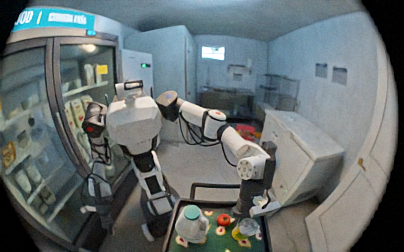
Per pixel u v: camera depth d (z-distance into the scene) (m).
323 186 0.767
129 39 1.726
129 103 0.471
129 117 0.461
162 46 1.745
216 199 1.226
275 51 2.327
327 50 0.730
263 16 1.298
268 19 1.347
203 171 1.692
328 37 0.610
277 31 1.727
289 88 1.959
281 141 1.250
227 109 3.639
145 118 0.493
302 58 1.376
